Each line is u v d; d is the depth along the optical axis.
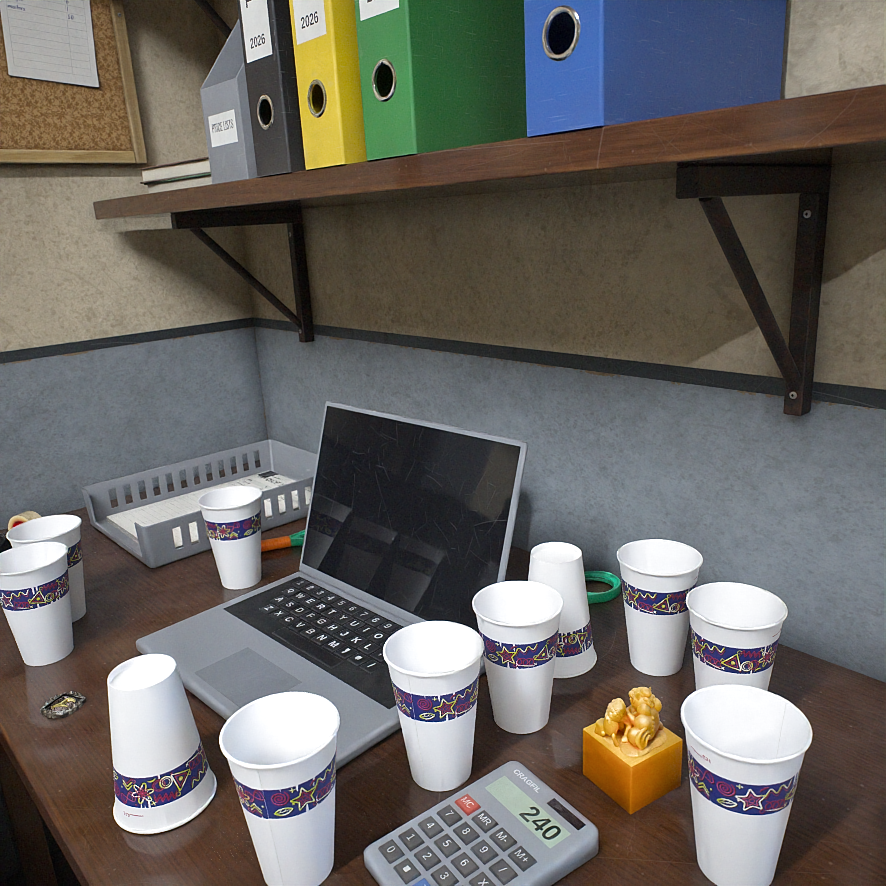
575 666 0.767
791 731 0.518
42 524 0.946
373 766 0.657
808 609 0.788
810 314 0.698
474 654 0.633
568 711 0.715
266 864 0.529
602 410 0.924
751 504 0.808
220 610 0.907
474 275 1.032
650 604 0.731
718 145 0.463
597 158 0.527
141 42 1.282
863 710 0.693
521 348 0.998
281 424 1.521
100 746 0.702
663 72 0.554
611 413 0.915
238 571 0.982
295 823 0.510
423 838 0.559
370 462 0.917
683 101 0.578
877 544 0.721
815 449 0.744
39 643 0.830
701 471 0.843
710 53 0.592
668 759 0.599
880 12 0.623
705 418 0.824
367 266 1.200
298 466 1.379
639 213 0.827
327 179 0.759
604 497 0.953
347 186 0.738
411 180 0.670
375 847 0.556
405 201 1.100
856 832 0.561
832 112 0.413
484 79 0.701
